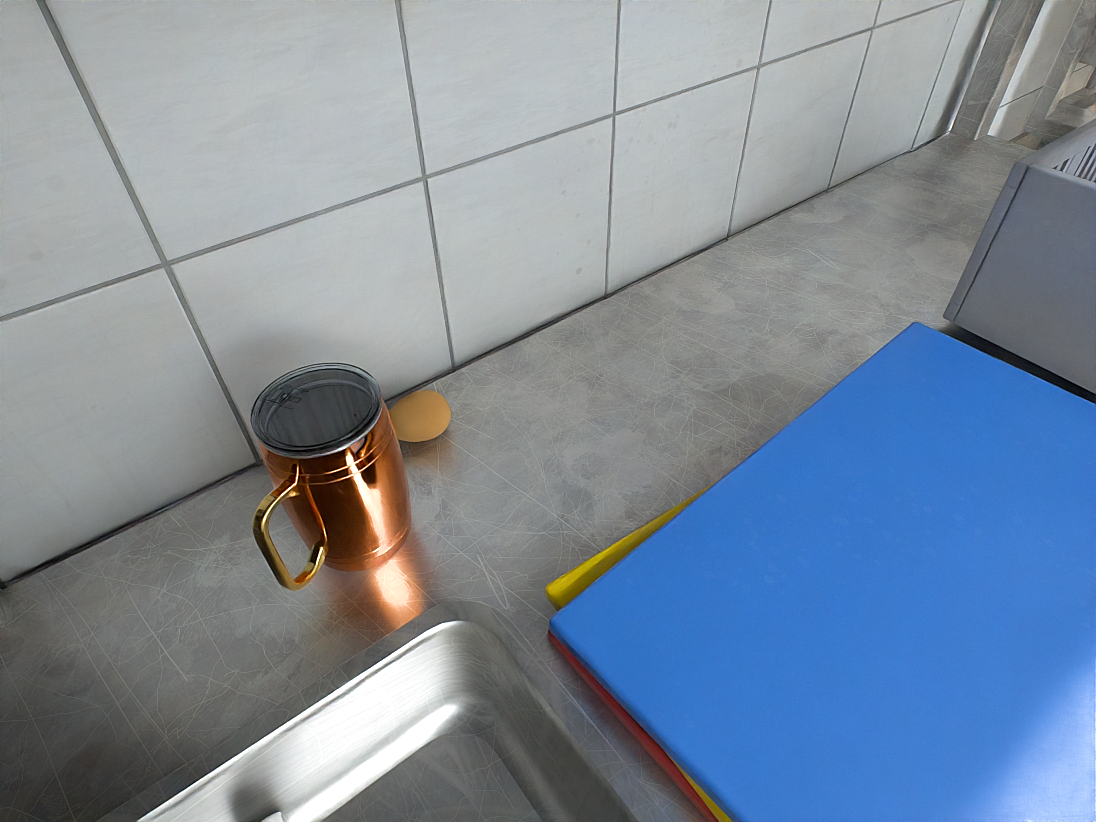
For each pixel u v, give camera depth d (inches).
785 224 33.17
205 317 19.58
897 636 16.04
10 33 13.81
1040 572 17.18
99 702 17.11
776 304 28.51
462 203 22.83
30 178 15.32
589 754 12.88
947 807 13.47
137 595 19.27
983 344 26.37
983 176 36.31
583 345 26.84
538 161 23.81
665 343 26.82
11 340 16.87
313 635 18.29
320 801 14.59
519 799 14.65
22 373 17.44
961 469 19.63
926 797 13.60
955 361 23.00
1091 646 15.77
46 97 14.71
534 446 23.04
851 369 25.49
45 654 18.06
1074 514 18.42
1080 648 15.74
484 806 14.57
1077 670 15.37
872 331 27.09
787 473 19.66
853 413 21.34
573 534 20.44
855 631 16.15
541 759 14.53
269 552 16.36
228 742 13.18
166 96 16.04
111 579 19.66
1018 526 18.18
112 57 15.03
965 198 34.64
